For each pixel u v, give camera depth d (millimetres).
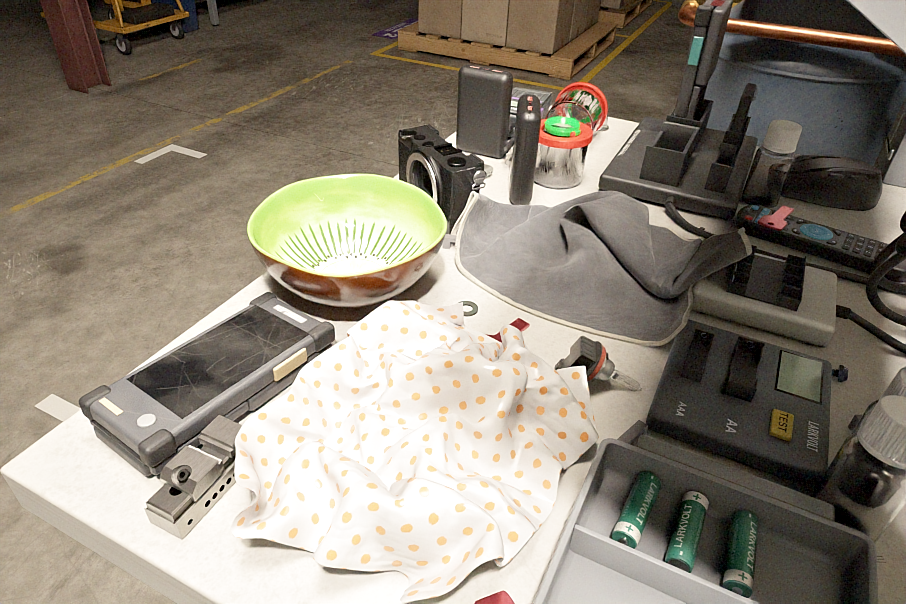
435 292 556
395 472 376
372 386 431
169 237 2310
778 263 562
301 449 369
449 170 587
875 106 1140
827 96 1122
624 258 570
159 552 353
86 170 2723
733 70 1188
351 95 3560
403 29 4249
